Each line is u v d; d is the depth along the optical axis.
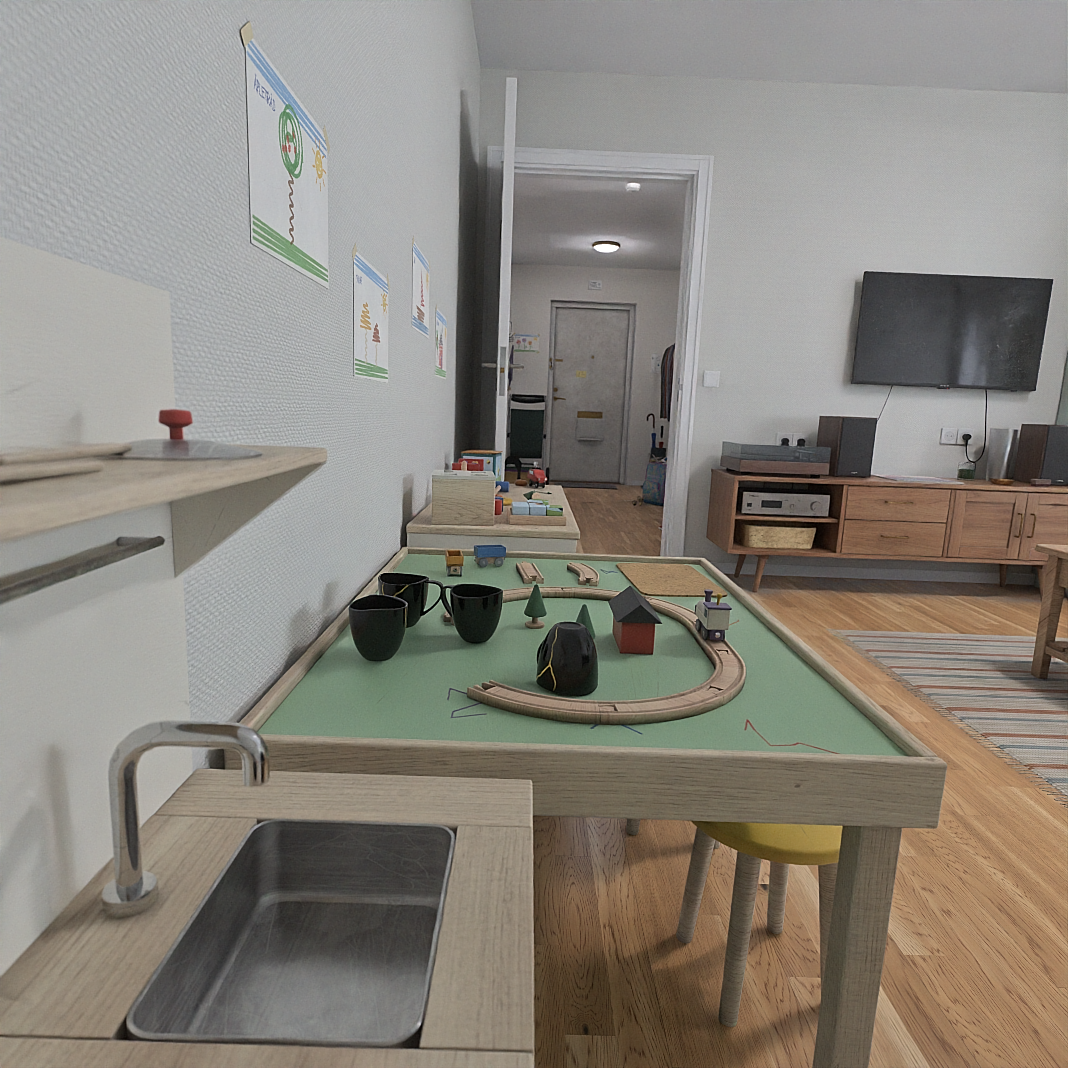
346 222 1.145
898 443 3.807
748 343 3.713
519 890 0.491
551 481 8.633
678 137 3.537
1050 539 3.433
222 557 0.724
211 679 0.709
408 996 0.480
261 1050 0.363
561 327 8.382
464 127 2.855
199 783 0.611
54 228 0.453
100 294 0.471
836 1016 0.792
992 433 3.621
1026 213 3.606
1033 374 3.670
